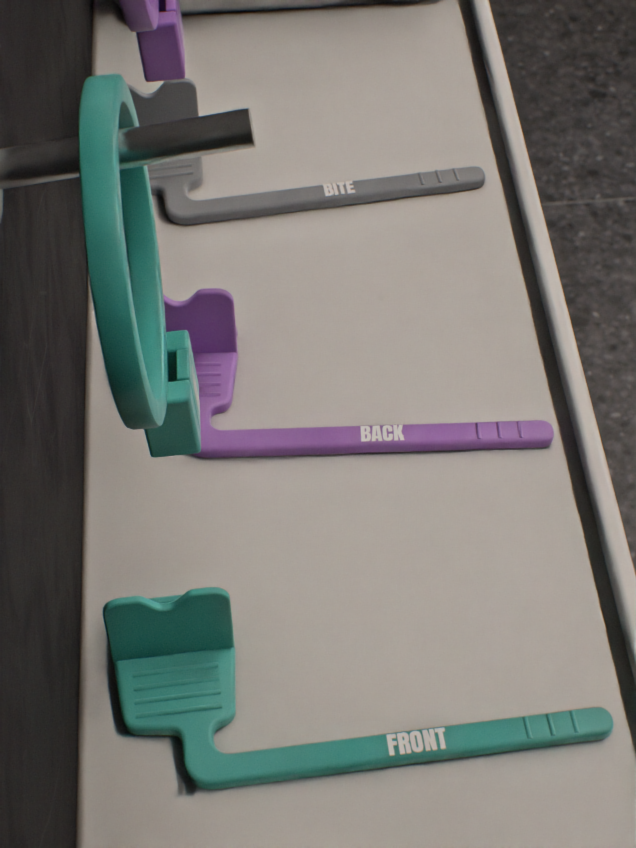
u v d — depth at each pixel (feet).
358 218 1.693
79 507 1.425
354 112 1.810
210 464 1.476
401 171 1.742
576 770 1.266
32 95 1.297
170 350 1.175
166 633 1.301
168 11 1.451
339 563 1.401
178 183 1.712
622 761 1.271
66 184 1.508
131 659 1.323
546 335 1.578
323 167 1.748
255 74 1.858
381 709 1.305
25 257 1.187
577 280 8.810
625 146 9.550
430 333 1.582
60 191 1.452
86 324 1.602
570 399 1.495
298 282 1.632
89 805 1.252
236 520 1.434
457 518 1.431
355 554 1.407
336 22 1.922
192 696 1.297
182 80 1.696
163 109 1.720
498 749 1.269
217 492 1.455
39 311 1.245
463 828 1.235
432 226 1.684
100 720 1.302
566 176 9.380
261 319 1.598
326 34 1.907
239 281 1.634
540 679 1.321
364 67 1.864
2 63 1.138
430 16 1.928
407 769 1.269
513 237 1.671
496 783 1.260
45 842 1.080
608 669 1.327
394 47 1.888
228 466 1.474
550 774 1.264
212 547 1.414
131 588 1.387
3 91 1.133
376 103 1.820
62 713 1.213
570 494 1.447
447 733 1.273
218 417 1.514
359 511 1.438
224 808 1.249
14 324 1.106
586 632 1.351
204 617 1.290
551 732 1.271
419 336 1.579
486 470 1.467
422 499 1.446
